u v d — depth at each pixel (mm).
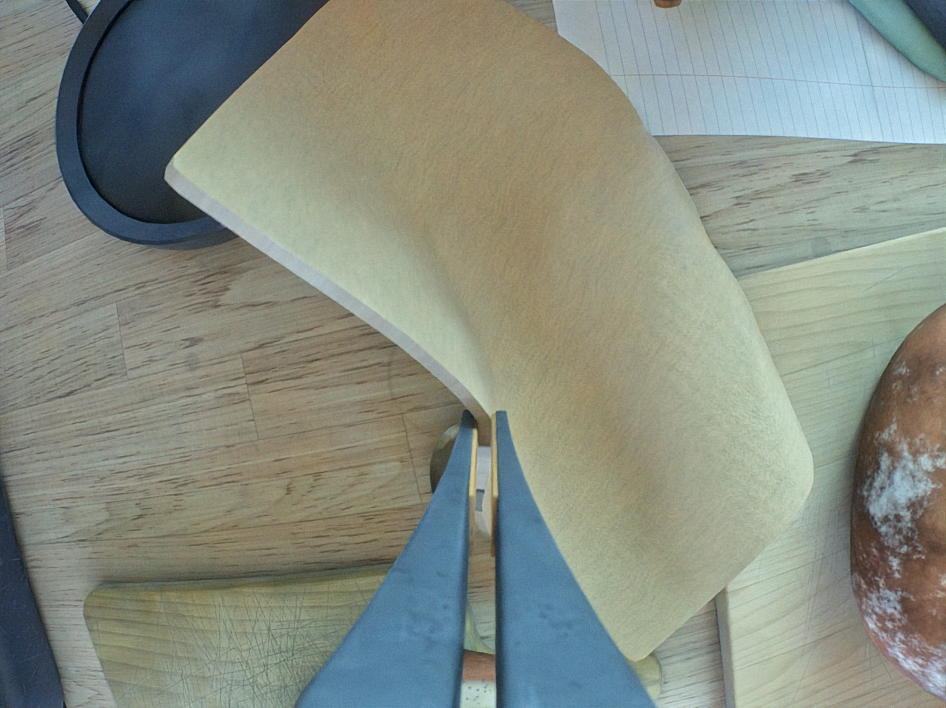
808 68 232
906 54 222
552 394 232
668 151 240
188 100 240
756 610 225
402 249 187
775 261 238
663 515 207
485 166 225
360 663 79
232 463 261
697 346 184
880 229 233
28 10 263
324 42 214
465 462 146
